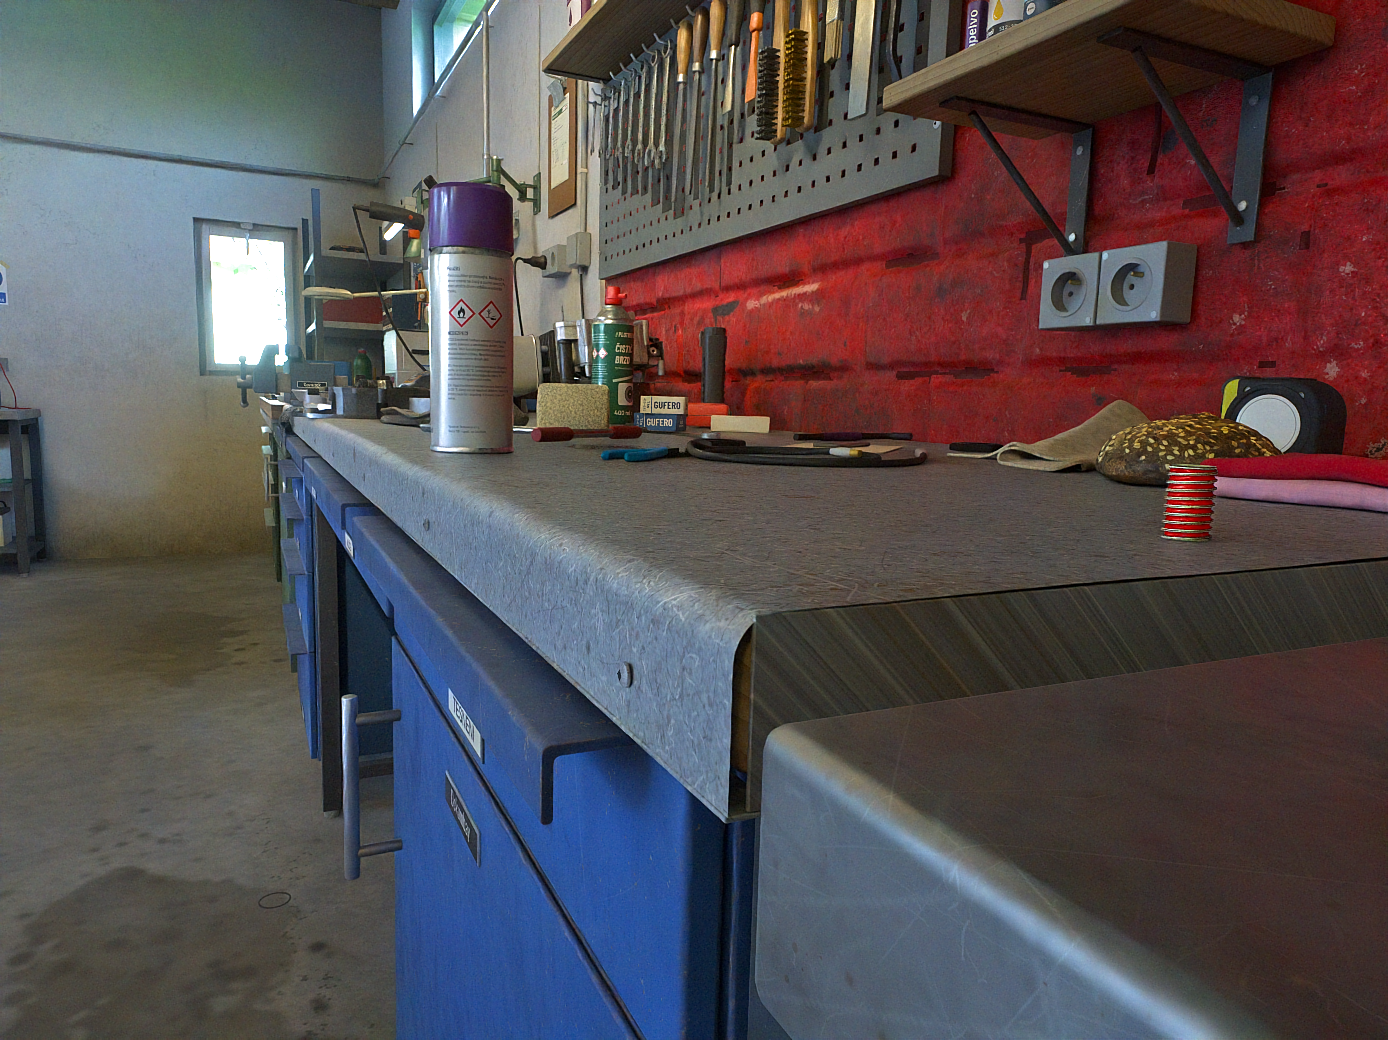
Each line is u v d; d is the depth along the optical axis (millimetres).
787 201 1418
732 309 1642
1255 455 543
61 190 4774
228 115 5047
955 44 1098
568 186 2390
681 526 332
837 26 1221
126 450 5039
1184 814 102
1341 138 734
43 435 4871
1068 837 96
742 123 1536
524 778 280
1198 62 749
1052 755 118
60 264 4810
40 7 4647
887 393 1253
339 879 1802
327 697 2016
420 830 670
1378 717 137
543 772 264
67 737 2491
